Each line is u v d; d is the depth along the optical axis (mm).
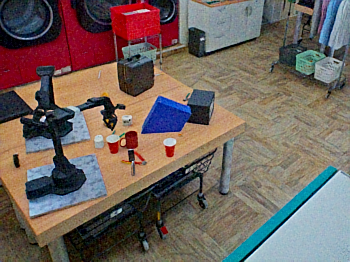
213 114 2686
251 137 3759
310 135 3893
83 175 1966
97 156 2153
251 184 3138
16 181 1918
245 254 491
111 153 2186
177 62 5240
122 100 2742
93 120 2476
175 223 2694
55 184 1859
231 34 5712
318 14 4422
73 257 2374
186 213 2788
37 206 1763
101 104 1969
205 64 5269
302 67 4861
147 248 2425
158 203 2417
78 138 2259
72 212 1772
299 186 3172
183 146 2315
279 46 6213
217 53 5679
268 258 487
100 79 3004
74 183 1903
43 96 2015
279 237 519
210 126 2543
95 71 3123
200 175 2680
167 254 2458
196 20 5417
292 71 4985
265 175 3258
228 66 5282
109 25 4484
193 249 2512
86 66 4567
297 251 501
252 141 3698
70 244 2457
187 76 4870
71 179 1872
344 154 3648
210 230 2667
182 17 5481
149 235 2579
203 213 2803
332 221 555
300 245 510
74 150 2182
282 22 7477
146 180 2066
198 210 2825
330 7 4183
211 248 2532
